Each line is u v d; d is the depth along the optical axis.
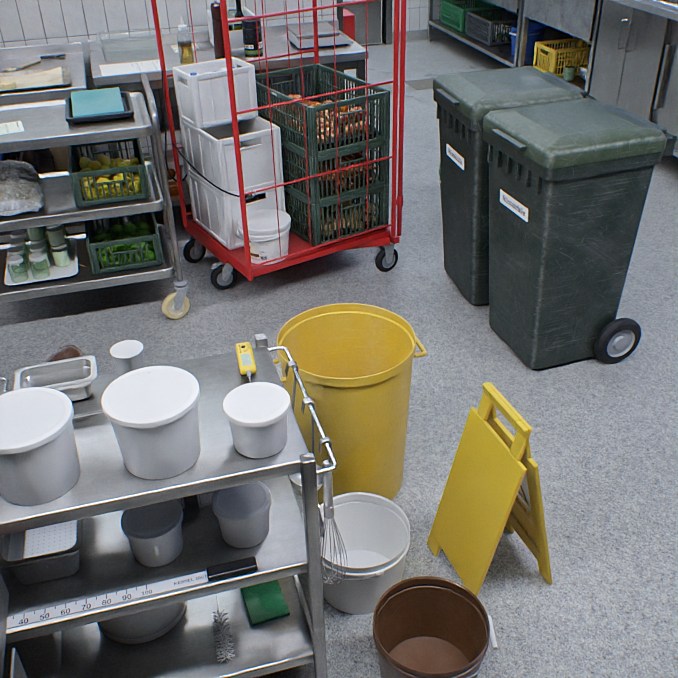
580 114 2.771
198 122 3.401
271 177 3.500
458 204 3.368
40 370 1.787
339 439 2.284
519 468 1.933
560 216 2.676
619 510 2.467
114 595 1.692
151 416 1.472
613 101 5.034
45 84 3.554
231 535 1.775
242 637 1.986
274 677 2.013
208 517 1.880
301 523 1.857
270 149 3.431
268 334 3.374
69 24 4.031
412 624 2.073
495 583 2.243
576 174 2.581
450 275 3.684
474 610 1.962
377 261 3.753
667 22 4.430
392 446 2.373
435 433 2.800
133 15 4.090
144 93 3.453
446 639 2.083
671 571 2.263
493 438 2.034
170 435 1.497
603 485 2.561
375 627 1.921
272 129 3.384
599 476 2.596
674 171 4.797
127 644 1.978
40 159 4.348
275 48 4.043
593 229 2.758
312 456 1.571
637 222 2.808
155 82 3.780
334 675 2.014
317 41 3.781
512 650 2.061
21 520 1.477
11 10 3.928
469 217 3.271
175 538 1.744
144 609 1.694
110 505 1.516
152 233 3.603
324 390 2.187
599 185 2.656
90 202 3.202
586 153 2.545
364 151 3.437
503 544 2.363
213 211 3.580
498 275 3.122
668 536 2.373
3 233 3.824
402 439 2.420
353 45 4.054
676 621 2.122
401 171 3.536
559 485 2.566
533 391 2.991
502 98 2.982
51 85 3.499
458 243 3.476
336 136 3.269
